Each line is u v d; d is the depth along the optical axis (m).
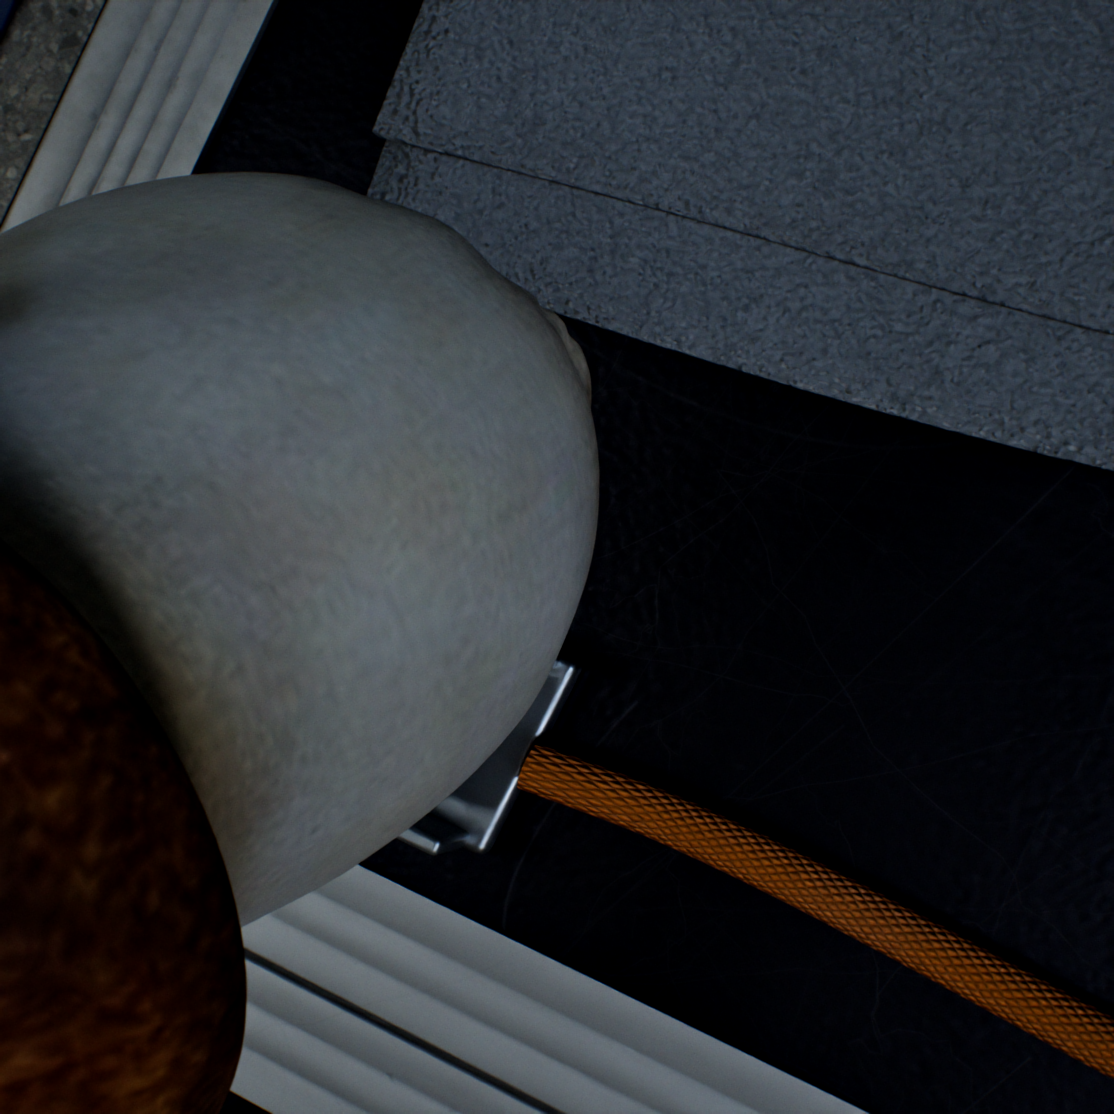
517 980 0.242
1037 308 0.213
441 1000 0.245
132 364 0.089
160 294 0.094
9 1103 0.062
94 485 0.082
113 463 0.084
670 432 0.243
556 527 0.108
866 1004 0.228
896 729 0.230
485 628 0.101
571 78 0.236
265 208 0.106
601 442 0.246
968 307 0.220
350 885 0.251
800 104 0.225
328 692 0.090
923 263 0.218
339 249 0.104
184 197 0.107
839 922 0.223
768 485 0.238
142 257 0.097
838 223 0.222
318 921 0.252
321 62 0.265
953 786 0.227
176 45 0.272
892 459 0.233
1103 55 0.214
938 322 0.221
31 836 0.060
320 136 0.264
